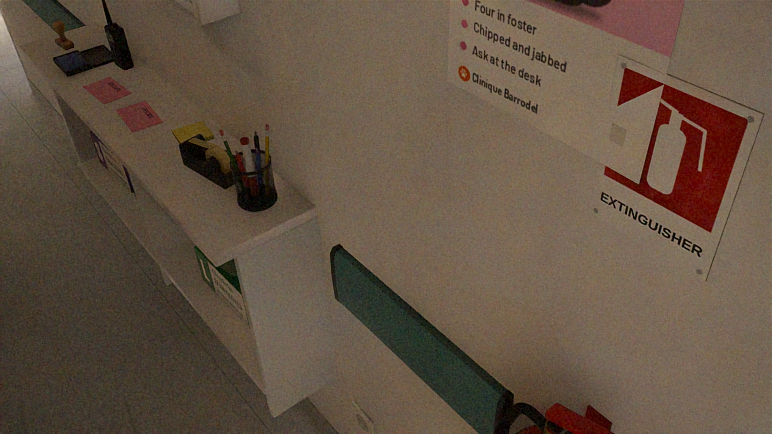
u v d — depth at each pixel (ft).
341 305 5.157
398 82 3.361
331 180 4.397
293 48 4.053
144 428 7.118
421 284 4.042
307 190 4.757
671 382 2.755
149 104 5.863
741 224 2.203
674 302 2.564
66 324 8.240
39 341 8.054
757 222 2.156
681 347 2.632
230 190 4.917
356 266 4.549
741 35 1.948
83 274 8.880
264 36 4.282
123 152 5.328
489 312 3.592
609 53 2.315
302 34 3.900
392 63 3.333
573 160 2.663
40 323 8.266
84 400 7.406
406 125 3.464
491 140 2.996
